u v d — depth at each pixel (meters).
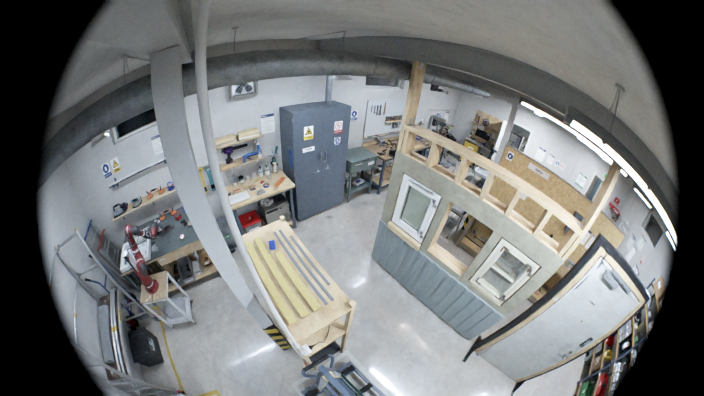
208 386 1.192
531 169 2.494
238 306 2.222
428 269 2.310
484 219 1.606
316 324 0.975
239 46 1.846
